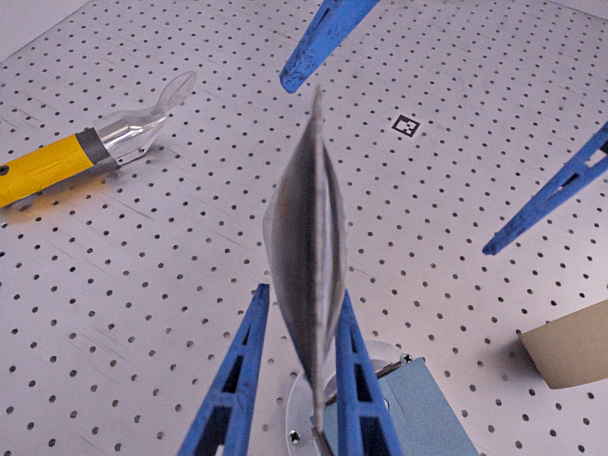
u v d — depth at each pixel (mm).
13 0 525
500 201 467
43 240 418
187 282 402
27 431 332
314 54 147
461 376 368
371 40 604
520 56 601
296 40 597
